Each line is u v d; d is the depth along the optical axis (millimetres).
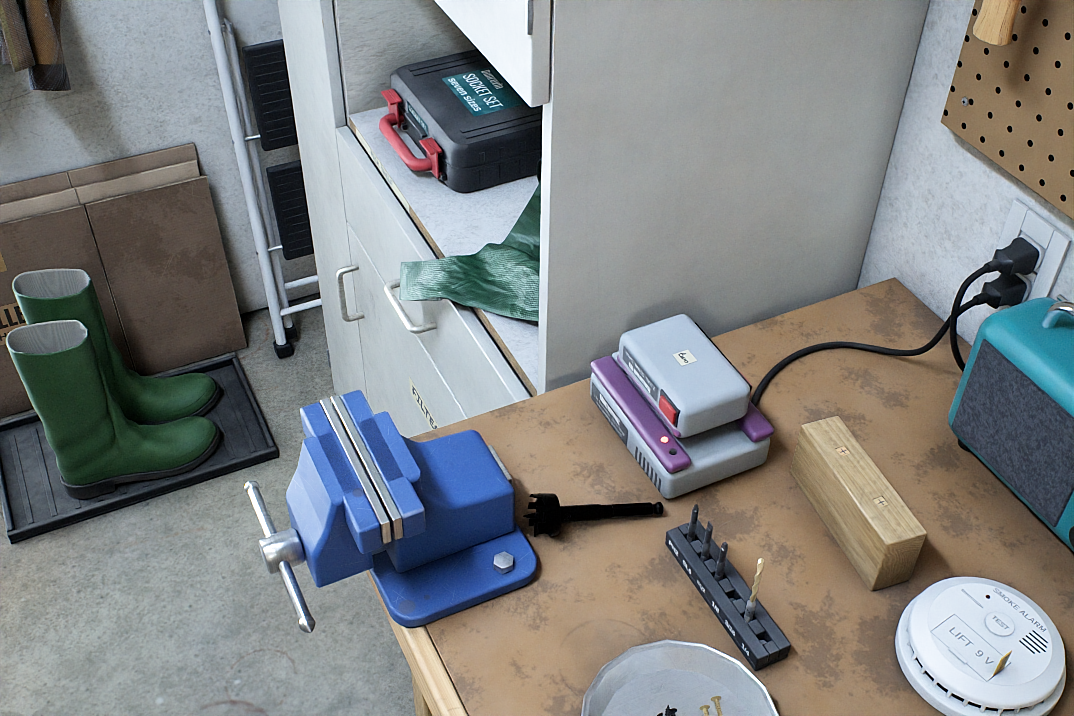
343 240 1830
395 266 1580
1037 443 994
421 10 1600
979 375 1035
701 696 909
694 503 1056
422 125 1539
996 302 1114
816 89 1136
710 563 985
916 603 943
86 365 2017
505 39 1006
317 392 2425
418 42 1628
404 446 930
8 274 2218
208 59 2183
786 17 1062
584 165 1064
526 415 1132
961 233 1185
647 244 1166
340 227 1822
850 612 974
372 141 1603
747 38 1057
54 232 2217
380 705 1906
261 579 2082
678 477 1033
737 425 1072
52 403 2027
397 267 1572
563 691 915
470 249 1433
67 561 2104
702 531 1010
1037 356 980
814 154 1193
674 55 1031
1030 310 1019
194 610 2033
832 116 1170
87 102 2132
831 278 1336
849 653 945
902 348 1212
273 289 2404
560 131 1027
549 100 1007
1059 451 973
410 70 1603
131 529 2158
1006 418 1019
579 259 1137
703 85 1068
